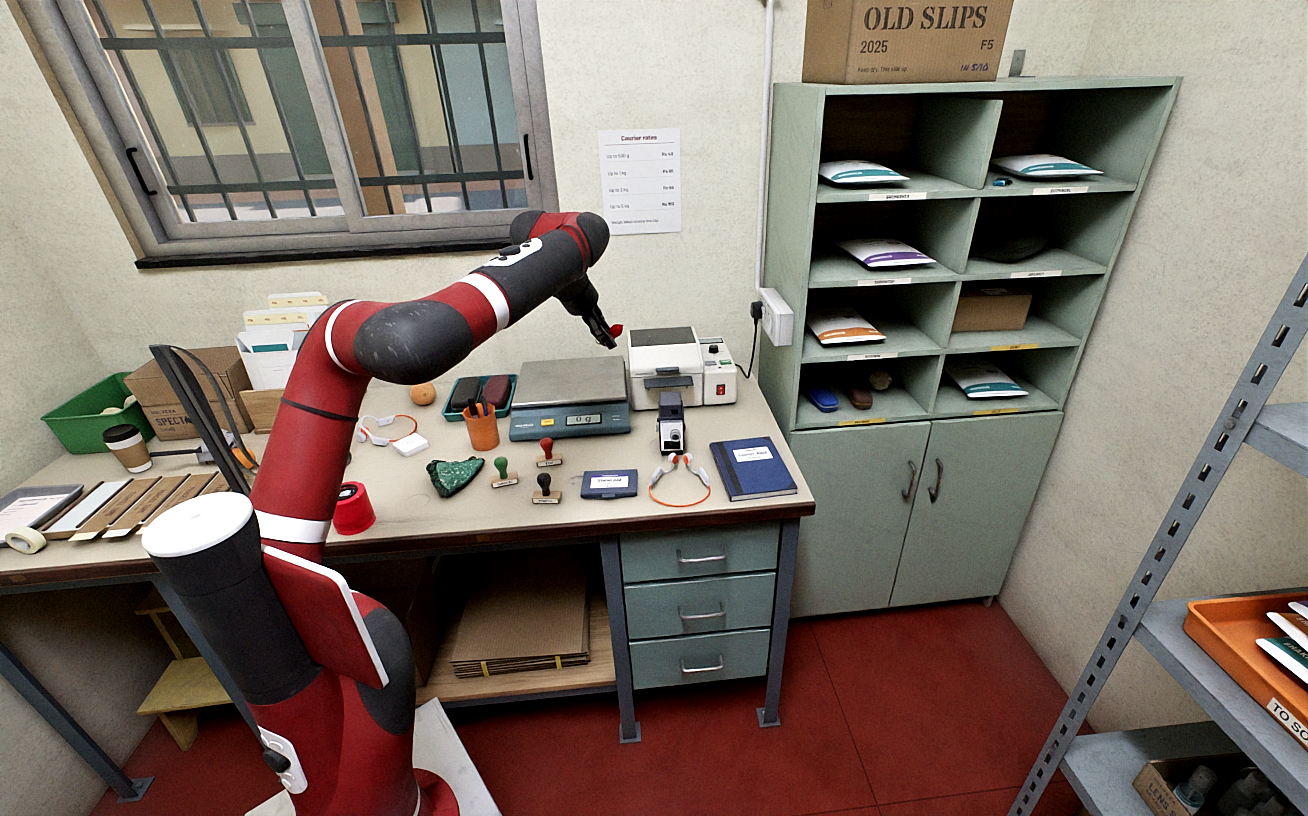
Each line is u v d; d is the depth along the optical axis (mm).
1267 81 1103
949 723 1674
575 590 1724
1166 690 1407
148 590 1743
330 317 790
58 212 1448
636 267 1673
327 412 807
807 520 1709
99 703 1567
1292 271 1083
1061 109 1524
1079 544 1650
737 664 1543
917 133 1522
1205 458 799
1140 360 1410
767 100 1468
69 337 1555
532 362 1705
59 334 1529
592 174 1535
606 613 1737
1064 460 1685
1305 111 1048
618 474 1322
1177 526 878
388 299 1643
